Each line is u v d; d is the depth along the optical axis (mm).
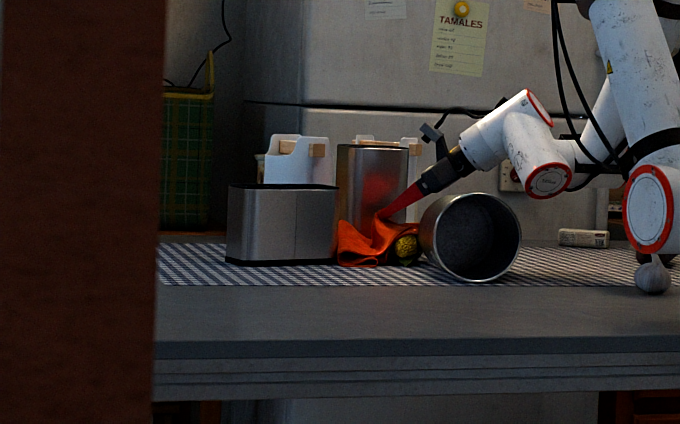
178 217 3099
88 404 795
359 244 2393
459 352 1675
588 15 2014
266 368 1614
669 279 2144
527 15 3059
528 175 2243
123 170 797
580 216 3114
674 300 2086
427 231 2230
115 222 796
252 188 2254
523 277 2281
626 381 1756
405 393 1667
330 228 2334
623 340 1741
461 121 3022
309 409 2942
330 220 2334
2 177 777
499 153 2344
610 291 2159
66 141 787
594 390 1743
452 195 2280
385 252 2358
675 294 2155
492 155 2344
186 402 3511
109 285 797
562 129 3094
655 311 1962
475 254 2325
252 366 1609
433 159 3006
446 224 2317
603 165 2203
